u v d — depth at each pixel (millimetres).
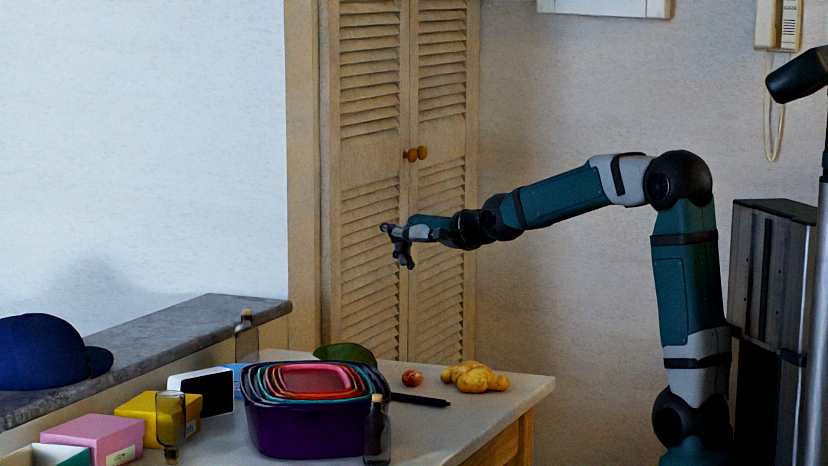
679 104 4140
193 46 3224
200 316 3108
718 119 4125
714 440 2533
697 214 2483
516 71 4220
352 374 2646
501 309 4367
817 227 2379
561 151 4237
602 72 4168
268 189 3252
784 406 2514
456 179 4110
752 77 4084
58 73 3302
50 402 2528
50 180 3357
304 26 3256
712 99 4118
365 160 3541
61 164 3344
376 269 3654
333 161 3386
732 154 4136
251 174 3254
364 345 3646
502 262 4339
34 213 3381
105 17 3253
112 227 3348
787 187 4121
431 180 3935
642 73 4145
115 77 3276
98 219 3351
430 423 2699
